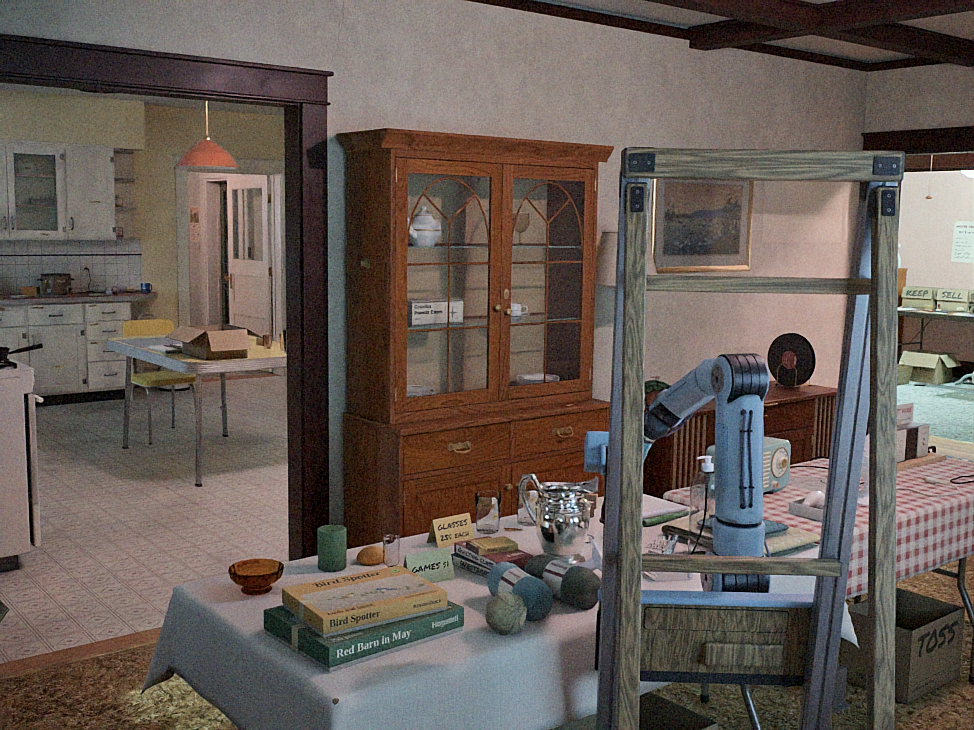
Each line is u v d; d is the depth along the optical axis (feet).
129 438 24.818
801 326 20.575
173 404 25.906
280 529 17.745
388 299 13.257
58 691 11.610
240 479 21.094
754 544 7.151
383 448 13.471
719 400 7.192
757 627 6.973
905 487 11.410
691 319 18.541
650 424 8.405
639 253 5.817
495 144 13.831
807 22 15.642
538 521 8.609
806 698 6.970
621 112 16.929
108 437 24.893
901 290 38.216
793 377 19.178
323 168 13.653
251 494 19.963
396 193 13.095
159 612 13.938
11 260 29.490
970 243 36.439
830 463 6.522
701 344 18.782
